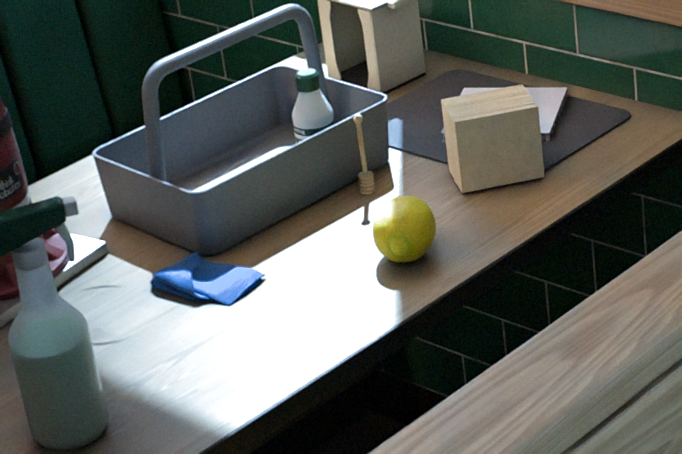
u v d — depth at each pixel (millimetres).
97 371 1879
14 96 2972
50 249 2216
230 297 2132
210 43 2282
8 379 2012
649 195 2611
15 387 1995
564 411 1337
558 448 1334
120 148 2360
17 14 2942
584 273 2763
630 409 1400
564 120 2507
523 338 2916
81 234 2325
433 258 2187
